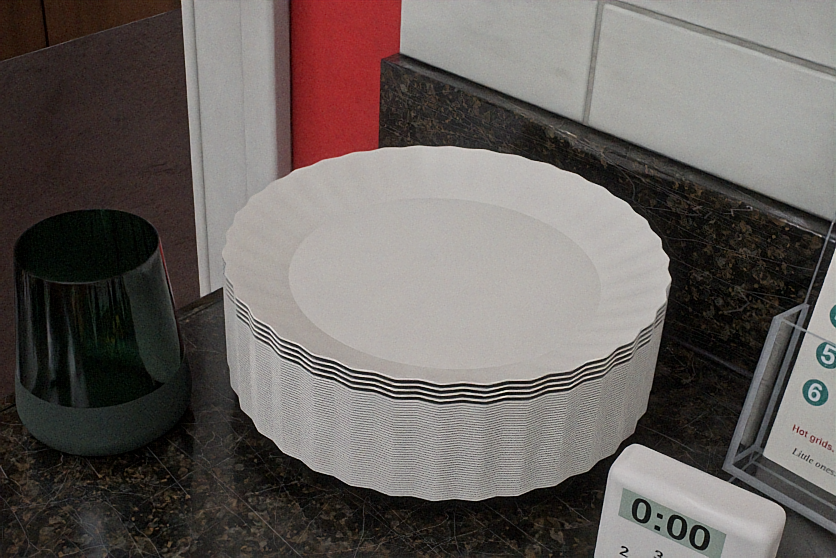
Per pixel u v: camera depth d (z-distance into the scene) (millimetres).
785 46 581
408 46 761
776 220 607
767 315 633
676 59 627
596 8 652
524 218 659
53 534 533
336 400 524
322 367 518
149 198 2055
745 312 642
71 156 1893
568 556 535
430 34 744
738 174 628
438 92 740
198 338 666
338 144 858
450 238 638
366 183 674
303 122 876
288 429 552
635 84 651
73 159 1898
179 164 2078
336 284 595
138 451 584
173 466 575
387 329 563
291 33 848
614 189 673
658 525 462
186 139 2067
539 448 534
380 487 541
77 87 1849
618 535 477
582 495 569
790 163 604
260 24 833
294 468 578
